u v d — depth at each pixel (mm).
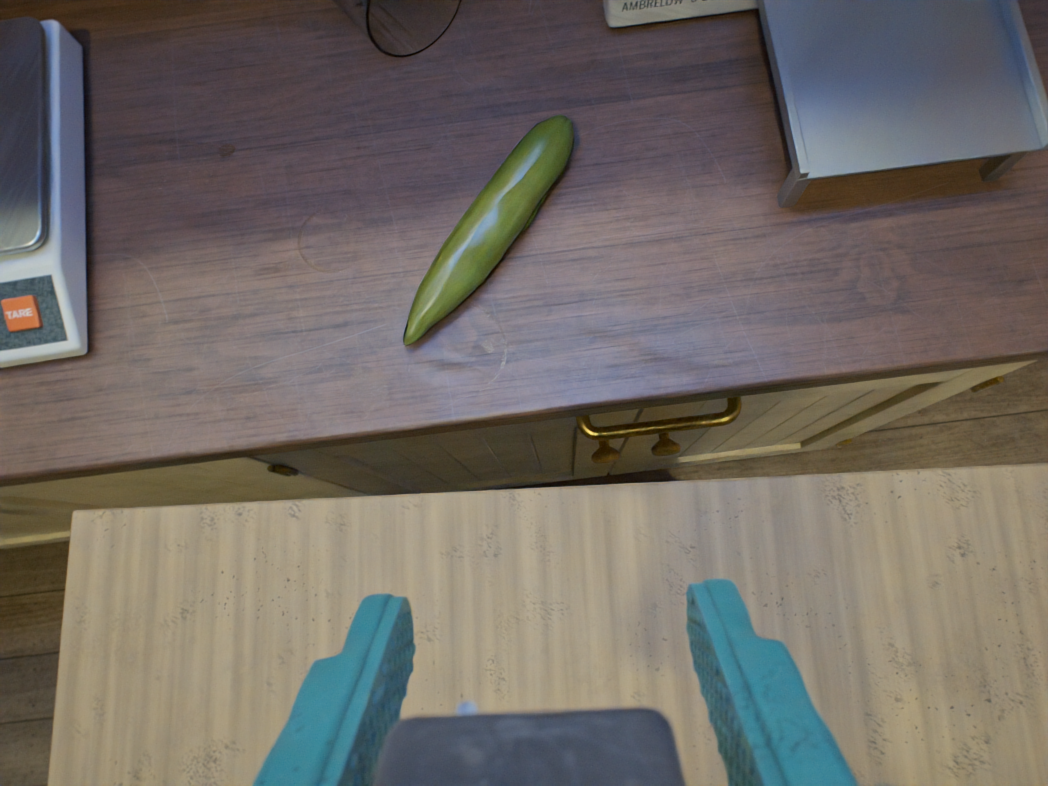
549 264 484
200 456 471
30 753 1286
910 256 475
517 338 474
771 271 477
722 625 154
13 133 468
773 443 1161
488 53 521
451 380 470
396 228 495
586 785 71
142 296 492
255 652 425
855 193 486
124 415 474
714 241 483
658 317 473
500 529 434
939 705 403
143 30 538
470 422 467
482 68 519
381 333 479
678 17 509
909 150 439
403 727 80
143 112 523
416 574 430
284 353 479
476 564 430
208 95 523
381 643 155
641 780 71
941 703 403
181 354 482
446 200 498
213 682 422
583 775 72
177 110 522
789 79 444
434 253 490
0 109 472
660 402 474
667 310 474
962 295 468
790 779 113
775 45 449
